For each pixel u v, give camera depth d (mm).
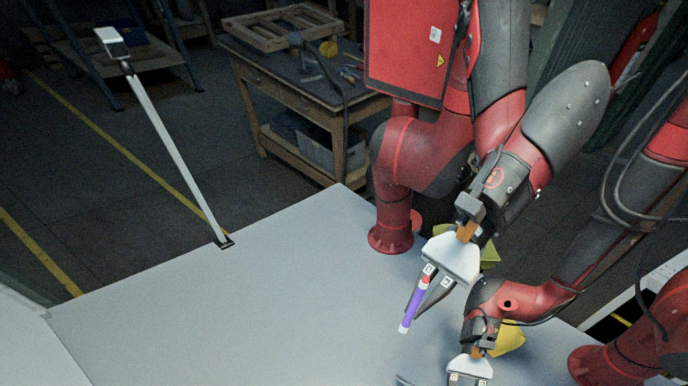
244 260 995
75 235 2316
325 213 1151
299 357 809
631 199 419
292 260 1009
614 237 454
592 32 1838
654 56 2708
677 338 470
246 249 1023
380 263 1023
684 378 496
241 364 789
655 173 393
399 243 1043
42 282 2070
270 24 2333
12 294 774
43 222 2361
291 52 2283
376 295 945
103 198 2556
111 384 743
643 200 412
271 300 912
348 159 2507
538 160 344
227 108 3492
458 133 641
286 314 886
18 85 3236
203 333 835
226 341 825
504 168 333
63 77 3511
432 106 702
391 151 724
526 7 393
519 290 589
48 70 3556
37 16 3459
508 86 422
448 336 871
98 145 2931
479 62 420
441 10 592
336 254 1036
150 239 2351
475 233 386
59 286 2061
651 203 411
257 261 996
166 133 746
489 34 401
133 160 2859
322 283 961
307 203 1176
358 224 1127
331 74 2033
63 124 3055
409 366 811
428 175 718
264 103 3616
